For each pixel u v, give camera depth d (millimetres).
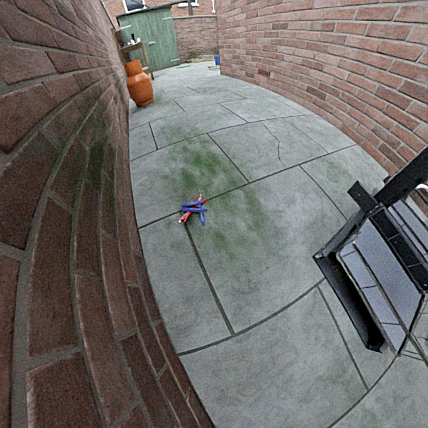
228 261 446
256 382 245
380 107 447
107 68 692
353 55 406
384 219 309
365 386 159
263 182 589
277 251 444
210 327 350
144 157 752
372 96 456
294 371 244
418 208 417
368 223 352
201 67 2646
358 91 519
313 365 240
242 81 1528
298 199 534
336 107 742
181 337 339
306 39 572
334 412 145
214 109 1001
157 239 502
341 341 257
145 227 530
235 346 313
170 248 482
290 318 333
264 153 684
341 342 255
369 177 565
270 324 334
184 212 549
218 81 1564
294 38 639
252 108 986
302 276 392
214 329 347
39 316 78
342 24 334
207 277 428
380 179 552
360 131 657
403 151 427
